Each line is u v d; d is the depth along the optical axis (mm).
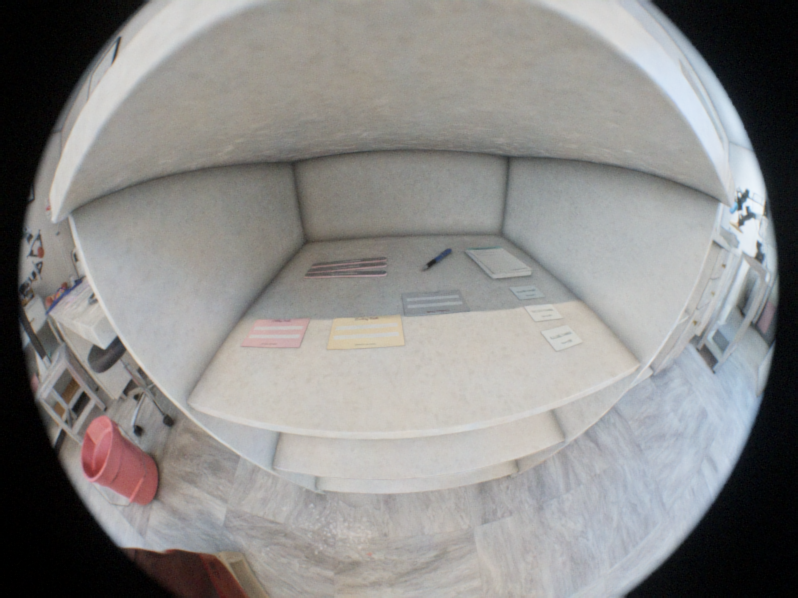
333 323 300
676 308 122
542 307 310
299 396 198
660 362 526
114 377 465
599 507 270
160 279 152
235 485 428
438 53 53
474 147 393
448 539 347
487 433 367
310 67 56
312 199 567
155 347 136
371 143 350
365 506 455
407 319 306
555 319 284
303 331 286
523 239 519
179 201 171
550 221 397
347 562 281
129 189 91
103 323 83
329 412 185
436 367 231
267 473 505
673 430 313
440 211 605
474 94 96
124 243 97
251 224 347
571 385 184
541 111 99
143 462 263
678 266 118
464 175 549
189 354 188
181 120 53
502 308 317
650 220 156
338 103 112
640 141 68
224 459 502
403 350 256
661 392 514
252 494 420
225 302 275
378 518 421
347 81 78
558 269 389
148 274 133
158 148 66
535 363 220
